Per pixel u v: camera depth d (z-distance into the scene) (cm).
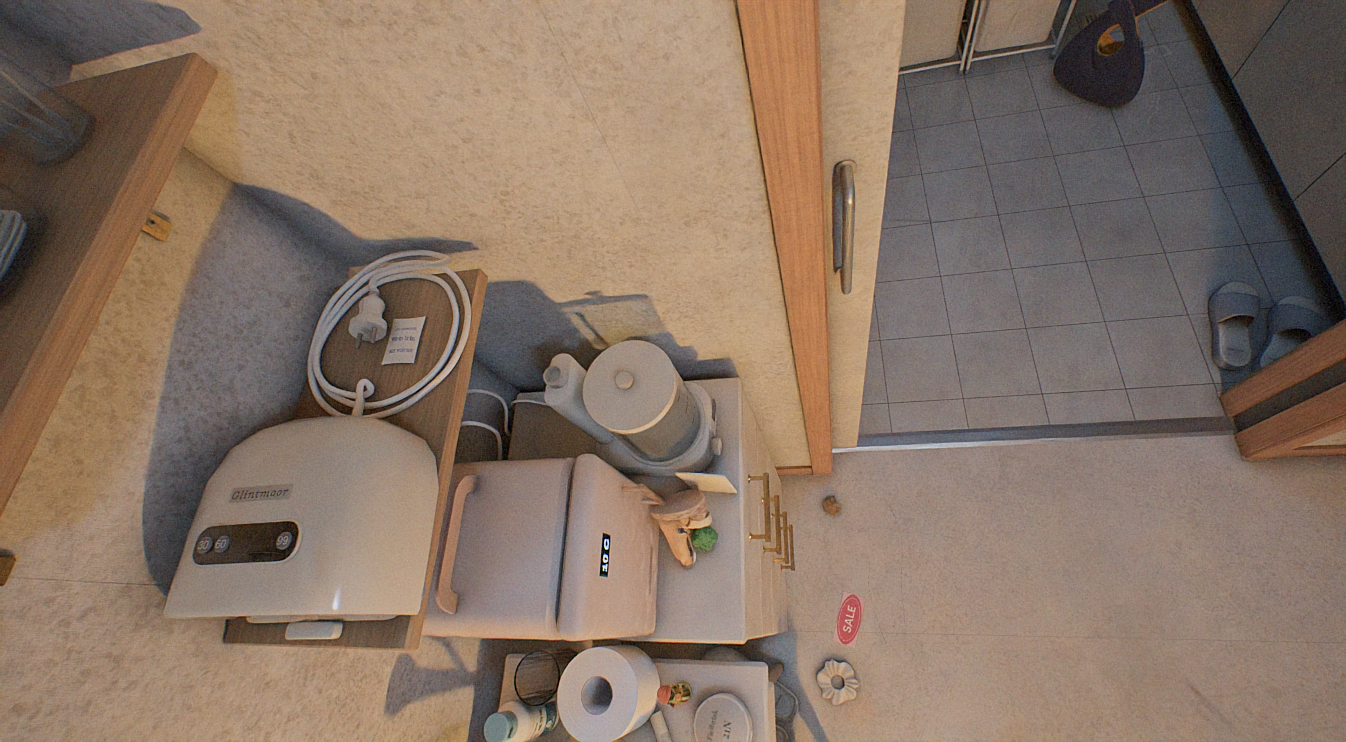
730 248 65.3
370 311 60.9
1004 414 155.5
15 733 38.8
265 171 55.1
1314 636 123.0
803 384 99.5
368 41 42.4
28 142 39.5
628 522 69.6
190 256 52.1
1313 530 130.3
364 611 44.0
